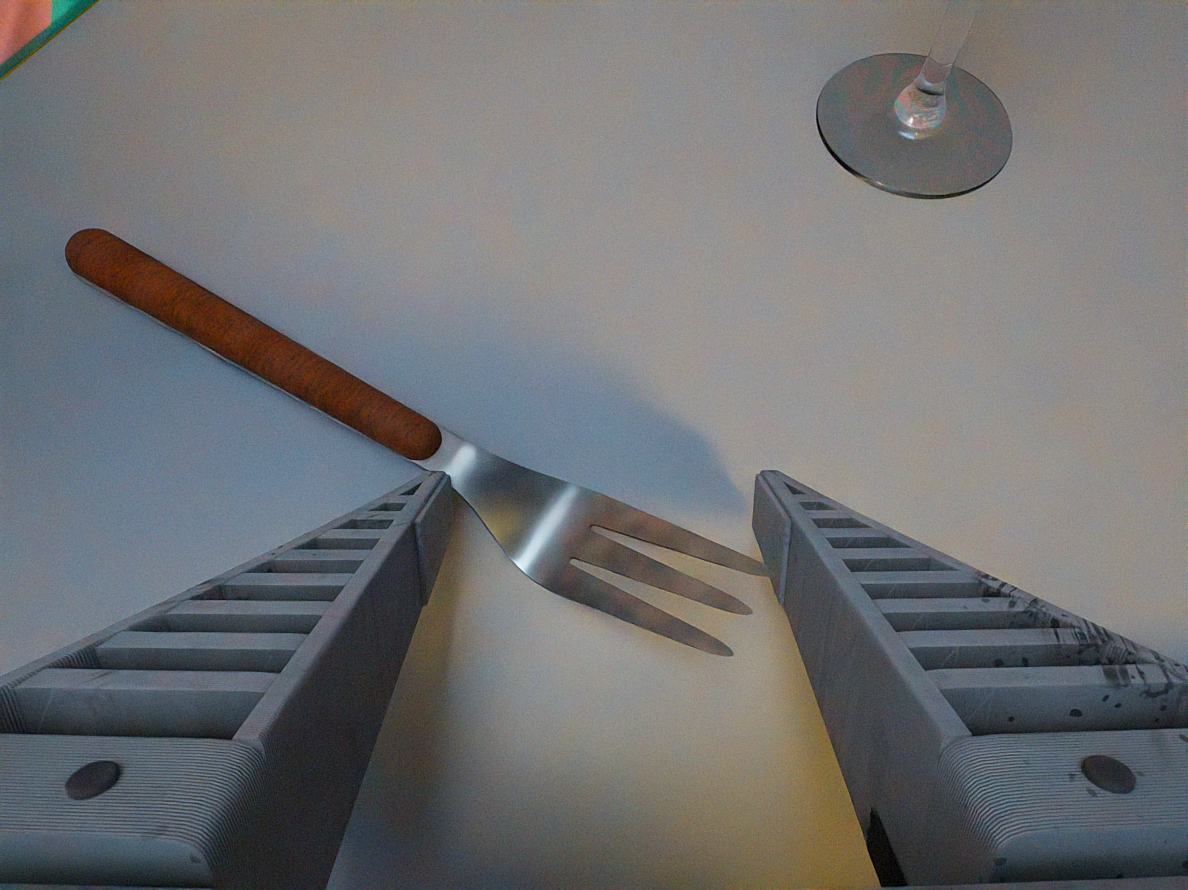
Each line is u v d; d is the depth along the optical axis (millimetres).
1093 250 201
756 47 235
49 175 219
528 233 206
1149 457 175
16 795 65
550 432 181
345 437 181
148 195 214
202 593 104
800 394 184
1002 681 83
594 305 196
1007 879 64
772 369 187
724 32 238
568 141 220
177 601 101
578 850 144
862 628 97
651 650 159
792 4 244
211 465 179
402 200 212
